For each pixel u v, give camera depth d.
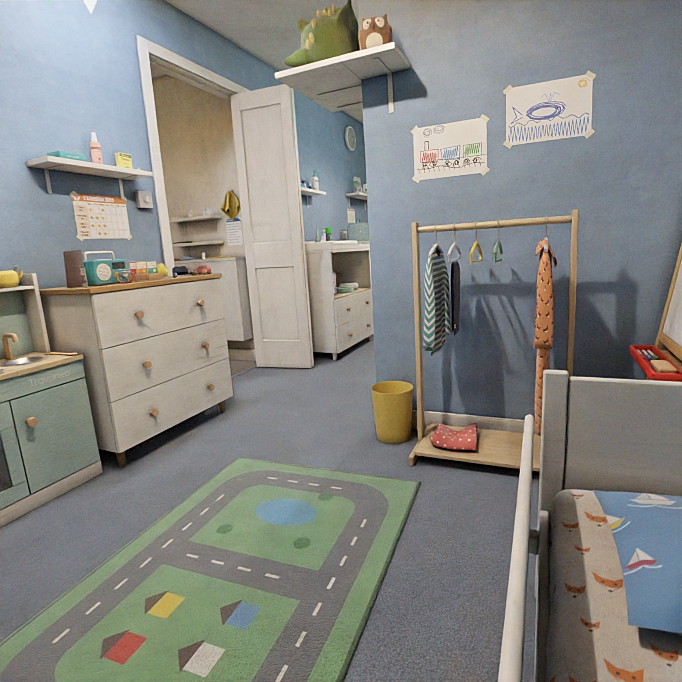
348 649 0.943
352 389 2.750
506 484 1.564
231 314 3.497
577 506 0.866
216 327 2.342
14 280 1.688
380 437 1.979
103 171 2.032
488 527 1.333
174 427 2.300
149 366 1.905
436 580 1.134
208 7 2.557
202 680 0.889
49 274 1.920
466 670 0.882
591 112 1.564
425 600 1.071
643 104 1.498
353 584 1.131
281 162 3.044
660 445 0.871
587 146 1.592
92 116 2.081
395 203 1.926
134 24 2.276
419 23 1.738
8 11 1.722
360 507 1.474
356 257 4.105
